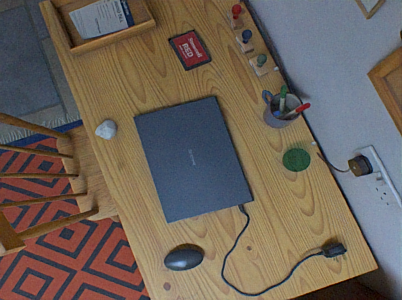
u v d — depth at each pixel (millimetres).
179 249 844
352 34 574
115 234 1595
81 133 1220
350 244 845
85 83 947
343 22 584
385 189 660
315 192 870
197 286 844
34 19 1809
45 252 1594
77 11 974
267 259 848
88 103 936
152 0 981
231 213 870
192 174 867
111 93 938
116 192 892
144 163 901
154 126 893
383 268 853
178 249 861
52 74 1755
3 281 1580
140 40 962
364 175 720
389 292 877
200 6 972
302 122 902
